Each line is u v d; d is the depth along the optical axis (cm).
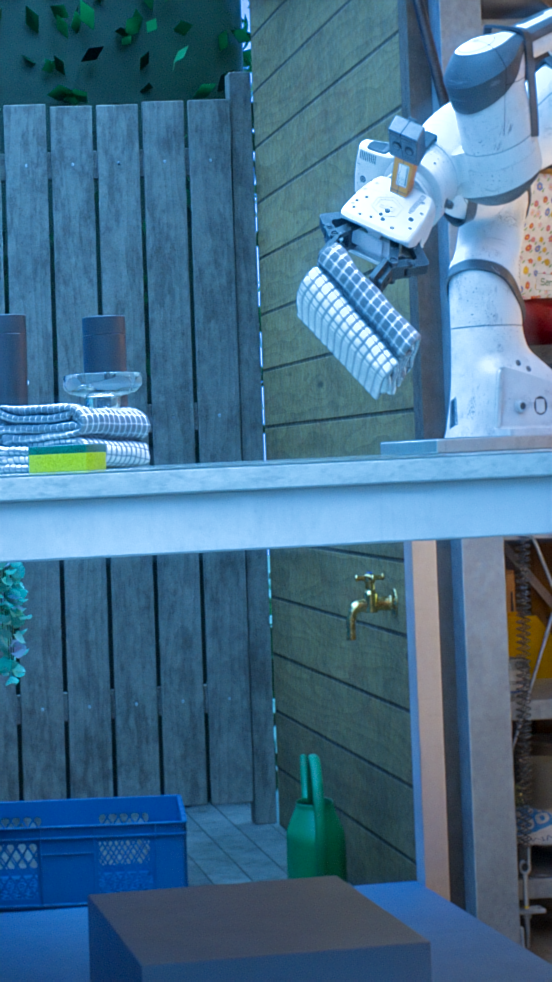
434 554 376.8
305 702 556.8
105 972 274.8
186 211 604.0
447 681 431.9
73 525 191.2
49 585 593.3
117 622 594.7
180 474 191.9
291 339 563.0
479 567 425.9
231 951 252.3
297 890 285.9
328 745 530.6
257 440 604.2
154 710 594.3
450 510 196.6
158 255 602.4
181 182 604.4
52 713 591.2
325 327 245.2
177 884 494.6
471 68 256.2
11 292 597.2
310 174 534.9
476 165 261.2
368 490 195.6
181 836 495.2
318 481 193.9
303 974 250.3
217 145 606.1
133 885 517.2
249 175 608.7
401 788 459.6
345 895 281.2
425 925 341.9
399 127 253.2
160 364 600.5
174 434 599.7
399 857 462.8
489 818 423.0
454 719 431.6
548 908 473.0
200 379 601.5
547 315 454.6
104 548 191.5
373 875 486.9
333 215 258.1
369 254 256.0
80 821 533.9
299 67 544.7
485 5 452.1
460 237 313.9
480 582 425.8
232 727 596.4
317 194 527.4
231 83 609.7
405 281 445.8
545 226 452.4
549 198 450.7
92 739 592.0
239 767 595.9
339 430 509.9
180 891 288.8
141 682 594.4
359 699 496.3
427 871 373.0
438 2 432.5
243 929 263.8
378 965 251.7
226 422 601.5
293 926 264.2
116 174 602.5
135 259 601.6
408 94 439.7
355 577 460.4
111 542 191.6
